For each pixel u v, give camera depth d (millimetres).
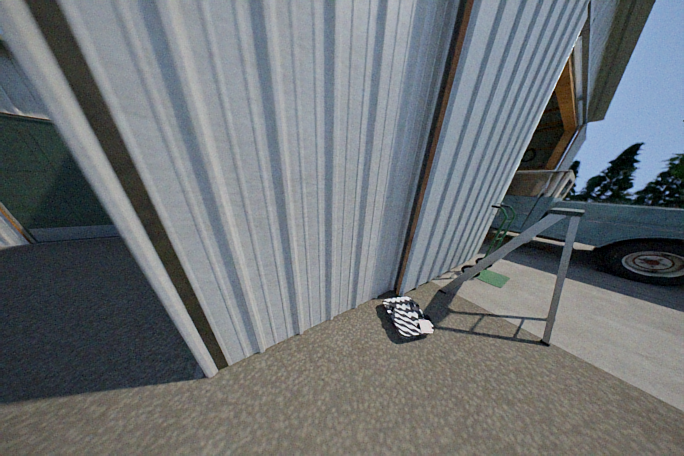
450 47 872
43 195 2103
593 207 2154
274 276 824
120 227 465
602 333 1226
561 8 1169
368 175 900
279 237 760
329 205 842
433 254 1580
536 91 1475
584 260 2696
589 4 1402
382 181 992
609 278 2111
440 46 855
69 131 368
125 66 385
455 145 1079
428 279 1755
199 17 416
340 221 928
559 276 1013
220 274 678
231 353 856
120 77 387
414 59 795
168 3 377
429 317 1182
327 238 922
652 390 869
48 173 2065
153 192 484
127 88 398
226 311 753
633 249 2023
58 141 2020
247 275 741
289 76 560
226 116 509
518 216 2762
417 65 802
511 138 1523
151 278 546
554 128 4228
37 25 317
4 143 1848
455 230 1649
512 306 1471
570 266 2423
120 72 385
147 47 392
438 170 1079
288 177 675
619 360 1024
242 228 658
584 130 3839
